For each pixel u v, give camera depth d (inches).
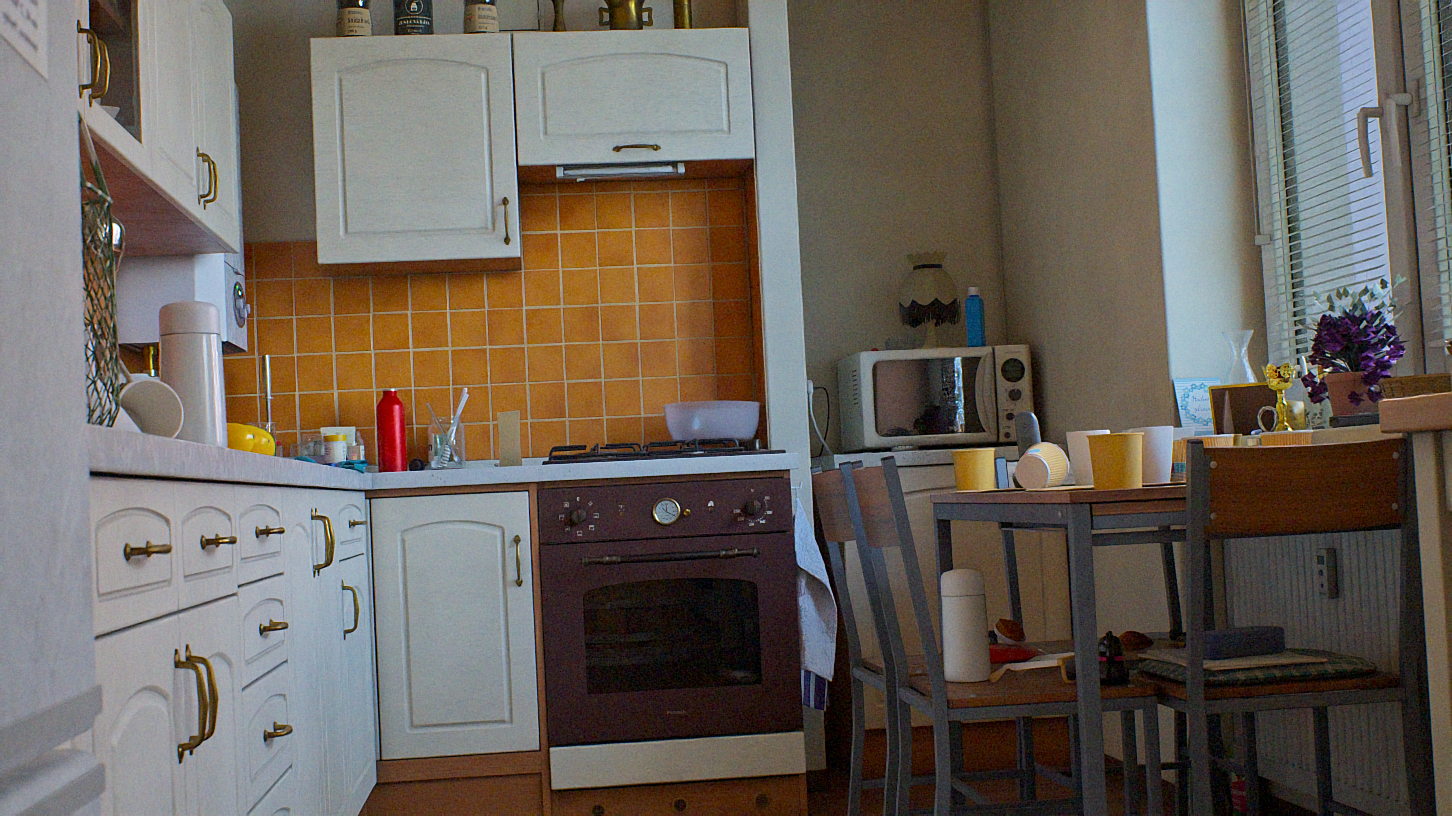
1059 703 114.63
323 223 177.21
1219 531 110.13
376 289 189.21
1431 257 130.64
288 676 109.54
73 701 42.95
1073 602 112.16
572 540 167.49
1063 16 187.63
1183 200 162.50
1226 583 152.11
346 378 188.38
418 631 165.67
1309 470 109.30
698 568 168.53
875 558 128.06
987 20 217.55
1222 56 163.63
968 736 191.38
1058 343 194.73
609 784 166.47
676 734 167.49
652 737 167.24
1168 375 161.75
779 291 186.04
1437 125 130.33
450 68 179.37
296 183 189.11
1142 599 171.26
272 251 188.26
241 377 187.23
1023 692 115.71
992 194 216.58
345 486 140.99
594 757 166.45
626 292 192.02
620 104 181.01
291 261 188.42
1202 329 162.05
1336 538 130.89
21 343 40.05
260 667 98.63
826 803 176.30
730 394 192.63
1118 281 174.19
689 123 181.66
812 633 171.09
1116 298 175.00
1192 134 162.92
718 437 192.27
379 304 189.16
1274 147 158.58
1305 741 137.87
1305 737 137.87
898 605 190.29
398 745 164.92
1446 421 71.41
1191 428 136.55
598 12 193.51
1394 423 75.75
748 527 169.32
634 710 167.19
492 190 179.26
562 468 167.08
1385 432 76.76
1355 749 129.08
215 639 85.17
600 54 181.06
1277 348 158.37
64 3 45.20
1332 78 143.03
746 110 182.35
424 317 189.58
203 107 151.52
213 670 78.05
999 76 213.36
